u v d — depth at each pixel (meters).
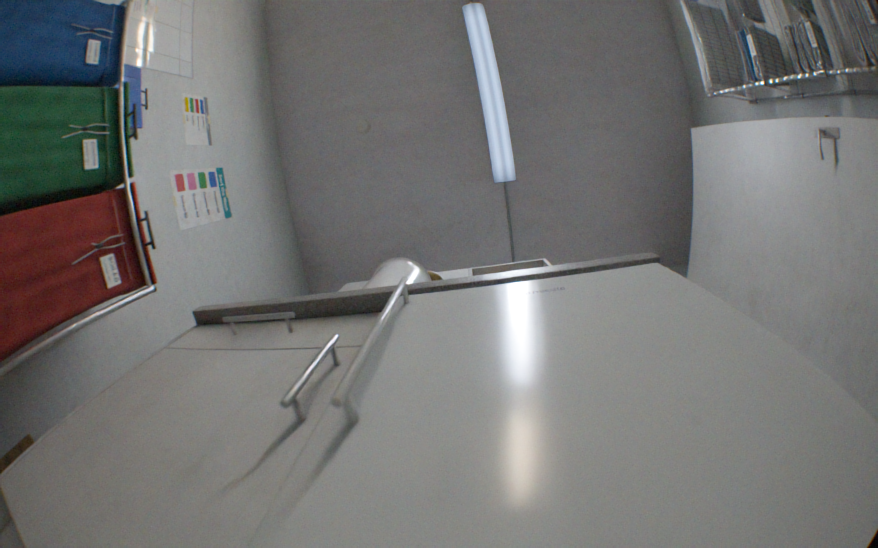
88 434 0.272
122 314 0.881
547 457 0.199
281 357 0.512
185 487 0.225
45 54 0.251
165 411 0.359
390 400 0.304
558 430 0.223
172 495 0.210
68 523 0.109
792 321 0.734
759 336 0.227
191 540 0.163
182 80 1.193
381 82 1.992
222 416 0.354
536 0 1.675
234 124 1.669
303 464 0.226
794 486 0.069
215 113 1.487
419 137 2.072
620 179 1.958
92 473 0.201
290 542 0.151
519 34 1.777
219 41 1.433
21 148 0.267
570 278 0.538
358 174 2.192
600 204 2.029
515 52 1.821
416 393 0.310
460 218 2.190
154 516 0.176
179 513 0.190
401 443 0.243
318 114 2.101
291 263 2.266
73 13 0.283
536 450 0.209
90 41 0.388
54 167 0.383
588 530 0.132
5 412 0.262
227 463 0.269
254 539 0.150
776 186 0.804
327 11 1.863
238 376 0.459
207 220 1.440
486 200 2.134
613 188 1.984
